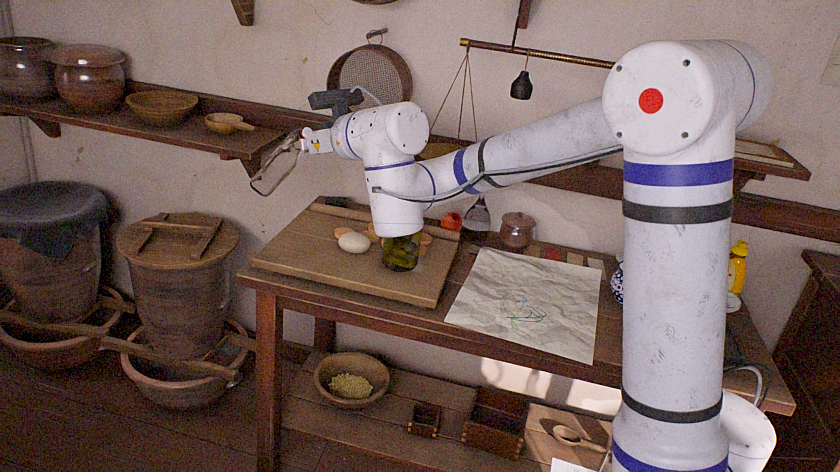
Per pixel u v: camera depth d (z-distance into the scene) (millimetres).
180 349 1852
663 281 724
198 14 1774
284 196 1966
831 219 1566
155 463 1757
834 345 1441
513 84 1338
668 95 652
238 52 1794
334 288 1390
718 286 722
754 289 1712
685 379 746
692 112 638
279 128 1851
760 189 1594
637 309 762
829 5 1381
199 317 1802
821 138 1505
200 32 1797
